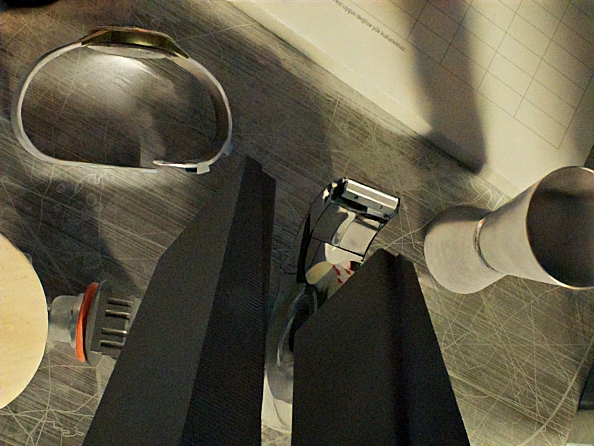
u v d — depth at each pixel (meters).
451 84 0.526
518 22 0.543
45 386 0.458
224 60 0.502
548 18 0.550
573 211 0.484
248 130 0.502
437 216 0.529
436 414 0.091
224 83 0.501
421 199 0.529
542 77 0.545
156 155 0.486
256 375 0.079
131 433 0.079
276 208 0.503
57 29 0.477
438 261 0.519
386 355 0.096
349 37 0.510
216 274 0.086
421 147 0.533
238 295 0.085
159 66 0.491
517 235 0.454
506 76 0.537
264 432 0.489
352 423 0.095
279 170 0.506
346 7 0.511
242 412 0.075
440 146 0.533
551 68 0.547
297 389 0.107
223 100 0.476
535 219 0.501
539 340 0.543
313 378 0.105
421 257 0.526
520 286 0.543
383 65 0.514
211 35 0.501
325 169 0.514
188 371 0.076
